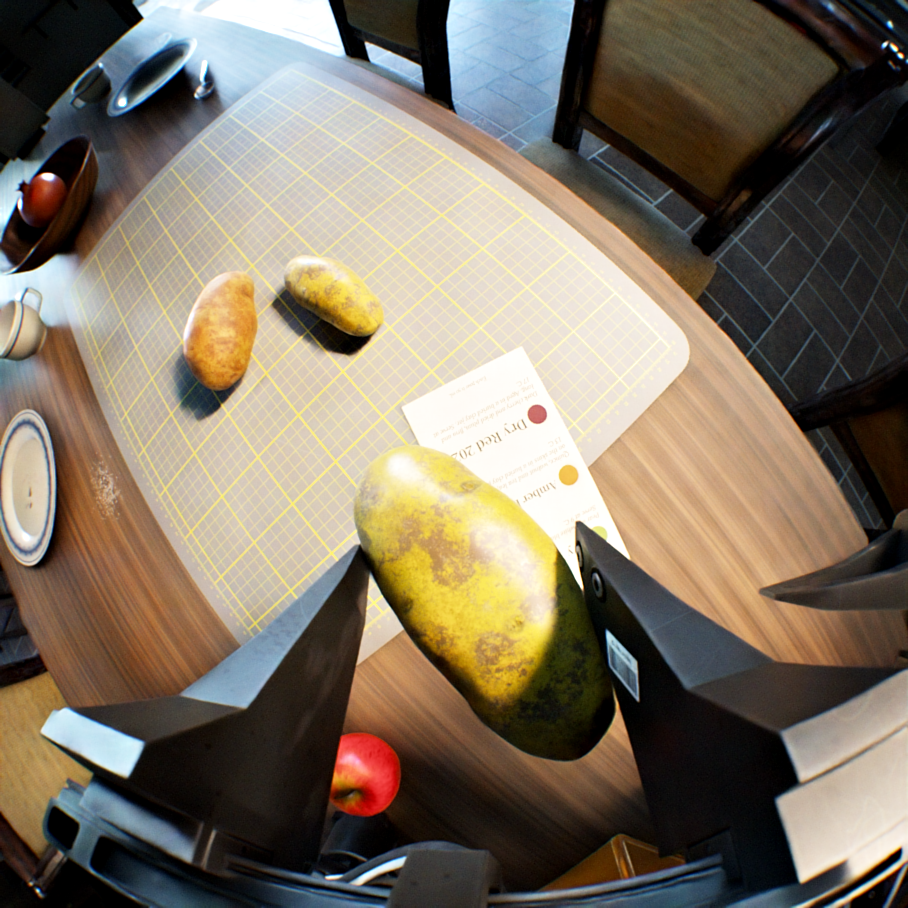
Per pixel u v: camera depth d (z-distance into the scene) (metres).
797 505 0.258
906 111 0.796
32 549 0.328
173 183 0.359
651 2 0.276
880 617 0.232
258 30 0.388
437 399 0.294
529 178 0.308
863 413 0.371
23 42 0.726
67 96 0.485
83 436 0.347
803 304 0.964
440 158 0.316
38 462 0.348
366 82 0.342
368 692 0.288
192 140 0.364
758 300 0.987
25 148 0.459
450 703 0.280
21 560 0.329
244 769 0.050
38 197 0.317
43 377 0.368
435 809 0.272
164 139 0.379
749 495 0.265
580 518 0.275
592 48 0.395
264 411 0.313
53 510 0.323
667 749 0.052
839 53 0.169
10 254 0.349
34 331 0.346
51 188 0.328
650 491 0.276
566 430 0.281
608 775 0.258
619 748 0.260
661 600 0.065
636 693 0.064
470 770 0.273
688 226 1.031
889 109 0.913
